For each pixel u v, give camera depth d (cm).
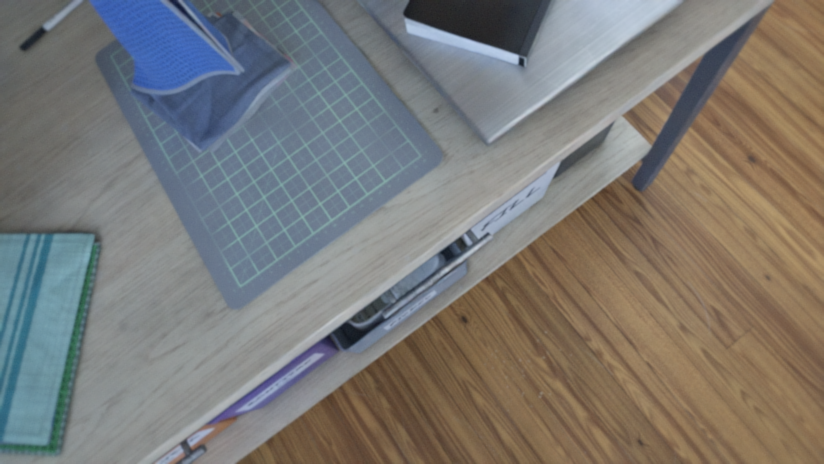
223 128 66.6
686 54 62.9
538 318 141.2
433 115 65.3
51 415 59.7
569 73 58.2
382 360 143.8
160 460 109.2
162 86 68.1
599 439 129.9
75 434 59.2
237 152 67.4
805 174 142.5
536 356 138.3
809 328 130.4
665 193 146.7
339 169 64.5
